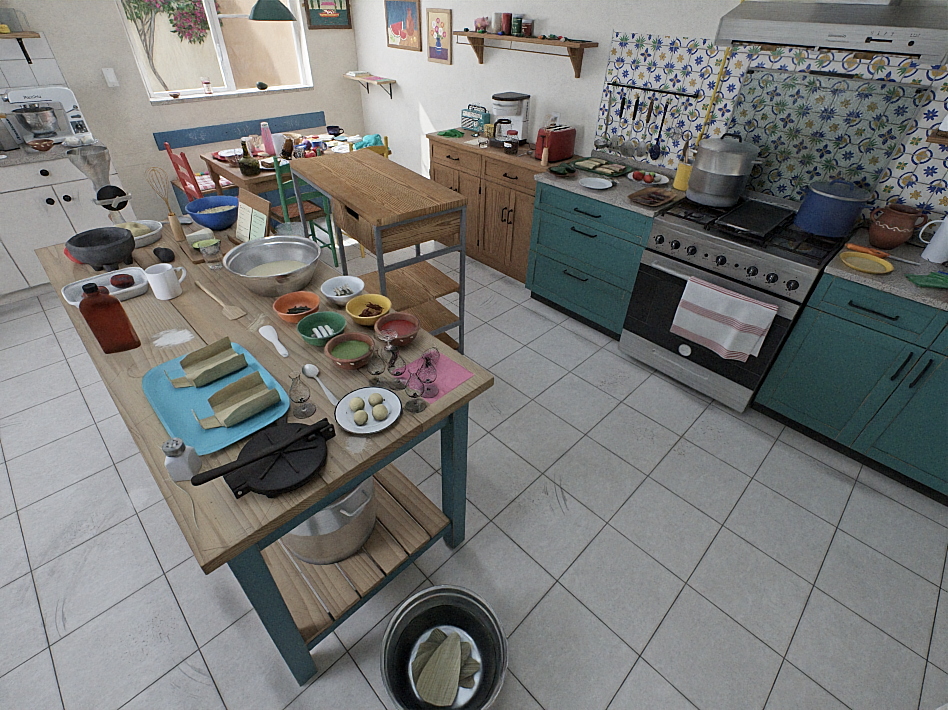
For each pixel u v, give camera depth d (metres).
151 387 1.220
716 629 1.629
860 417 2.090
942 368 1.810
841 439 2.187
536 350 2.891
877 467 2.199
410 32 3.827
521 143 3.346
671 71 2.582
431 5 3.581
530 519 1.952
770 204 2.411
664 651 1.569
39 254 1.813
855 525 1.975
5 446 2.175
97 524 1.876
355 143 3.650
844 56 2.065
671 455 2.251
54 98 2.975
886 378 1.957
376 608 1.651
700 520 1.972
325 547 1.488
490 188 3.357
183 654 1.520
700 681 1.503
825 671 1.536
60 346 2.783
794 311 2.039
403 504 1.765
